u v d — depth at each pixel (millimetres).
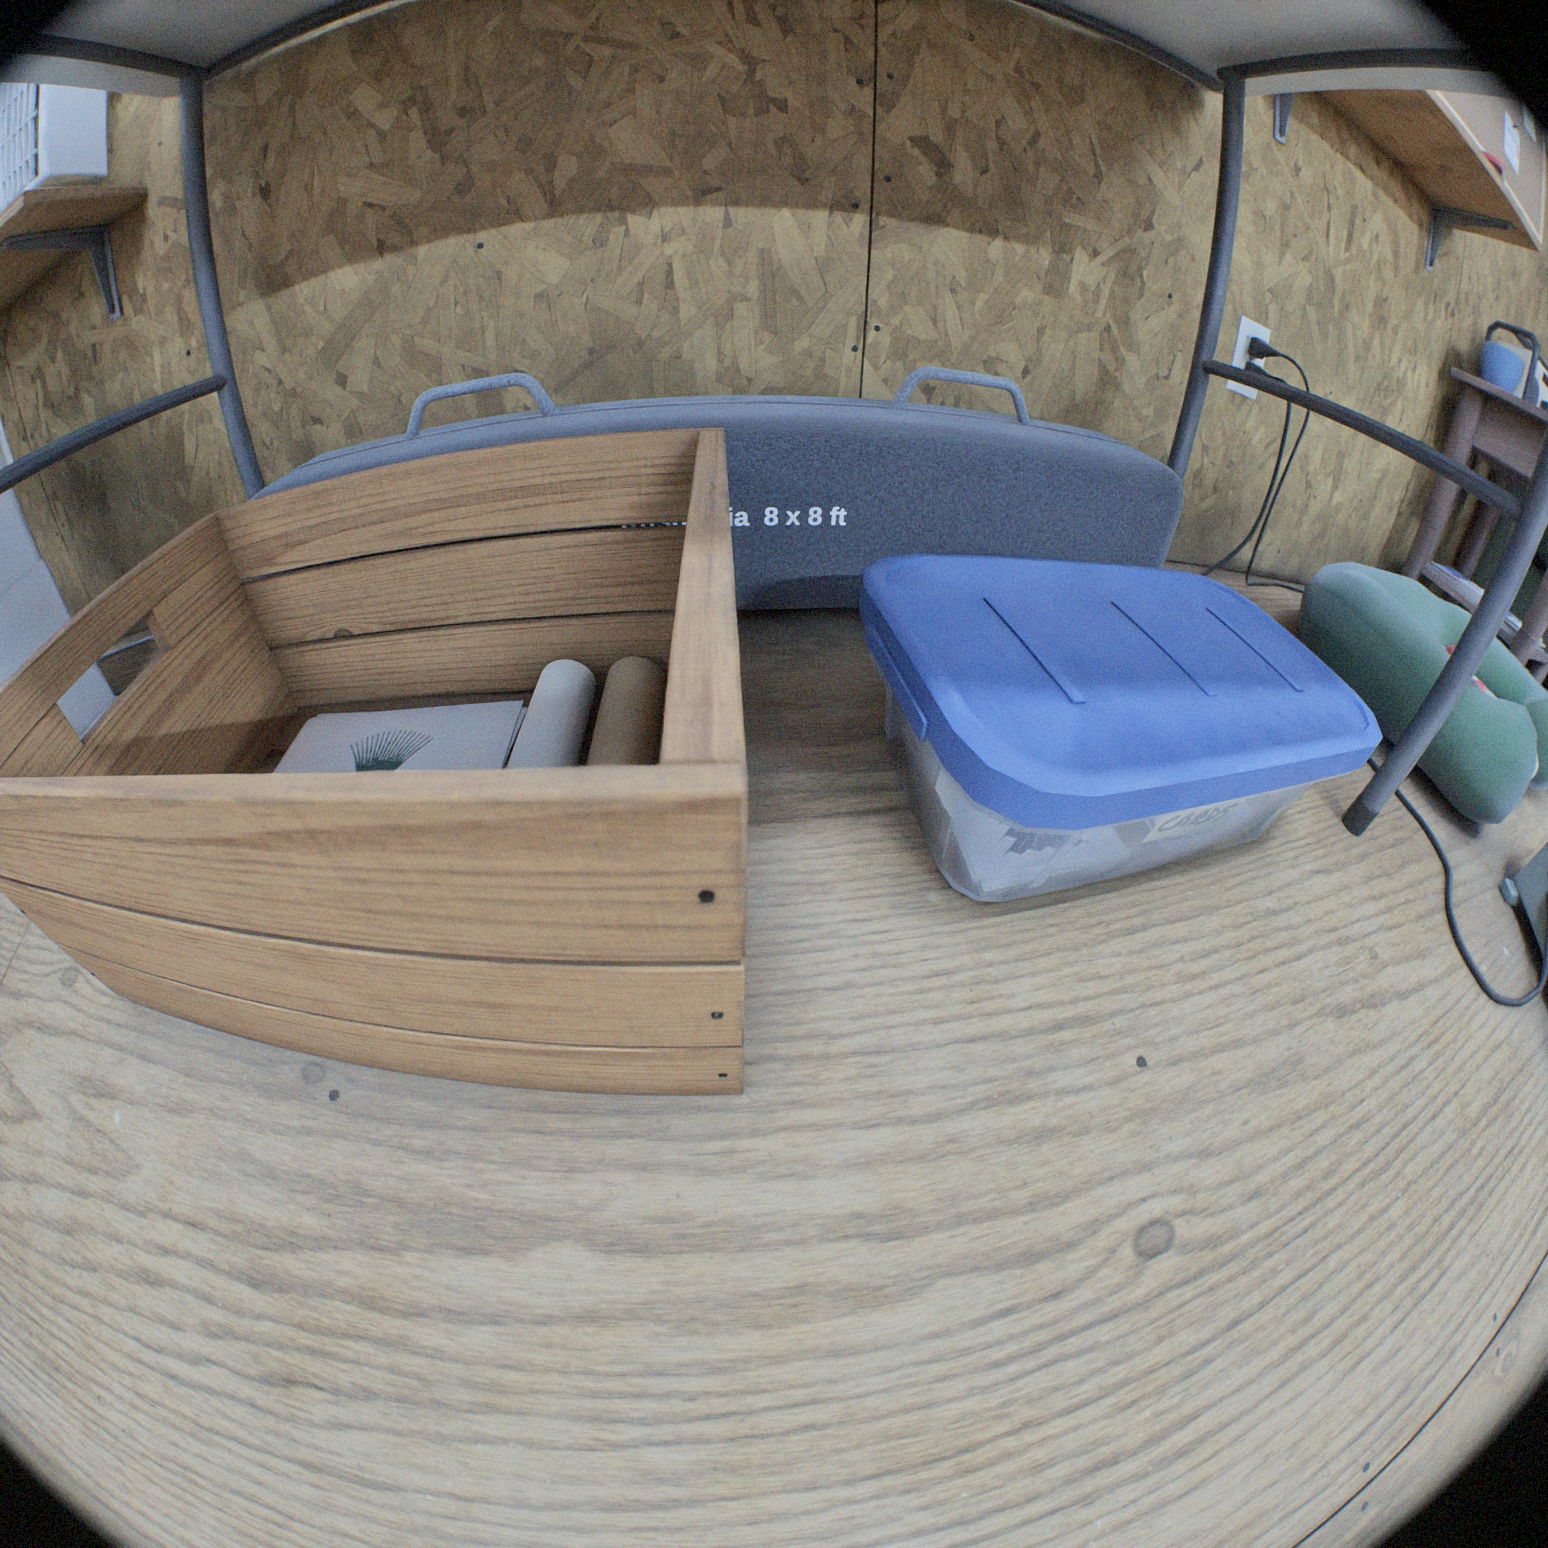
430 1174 194
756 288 481
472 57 253
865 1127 222
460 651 405
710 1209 195
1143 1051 234
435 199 362
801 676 468
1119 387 554
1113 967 273
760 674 470
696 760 104
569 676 384
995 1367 134
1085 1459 91
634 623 400
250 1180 169
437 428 458
